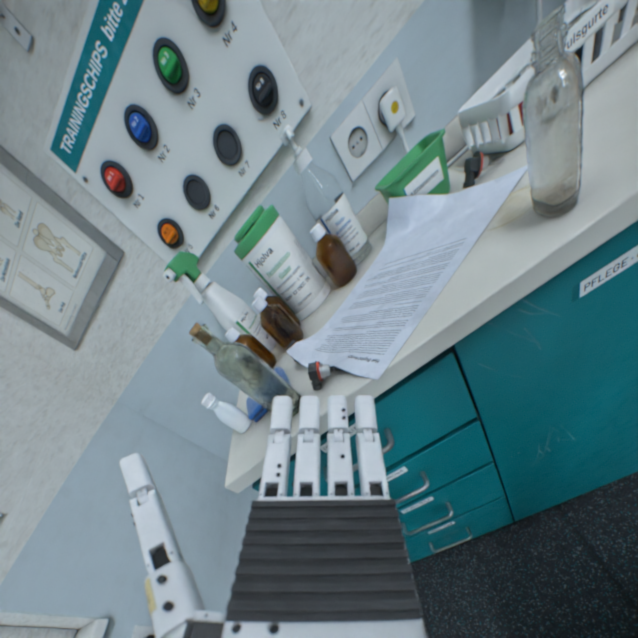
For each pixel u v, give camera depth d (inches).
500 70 14.03
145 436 33.28
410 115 17.19
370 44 14.83
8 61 13.37
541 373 14.26
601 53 11.20
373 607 3.59
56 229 19.21
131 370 29.50
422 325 11.88
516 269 9.71
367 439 6.71
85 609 20.45
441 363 13.02
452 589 36.44
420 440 17.45
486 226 12.18
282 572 3.99
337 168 19.19
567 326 12.13
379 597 3.75
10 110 14.67
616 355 13.87
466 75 16.17
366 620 3.53
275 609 3.58
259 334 22.94
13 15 12.28
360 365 13.44
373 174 19.70
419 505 24.61
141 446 32.13
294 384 17.67
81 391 28.94
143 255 21.63
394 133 17.81
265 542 4.38
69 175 17.26
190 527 32.37
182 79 14.36
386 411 15.08
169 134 16.20
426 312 12.13
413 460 19.06
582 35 10.62
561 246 8.91
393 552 4.22
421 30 14.60
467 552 37.38
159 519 5.16
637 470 26.13
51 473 23.01
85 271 21.62
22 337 24.81
